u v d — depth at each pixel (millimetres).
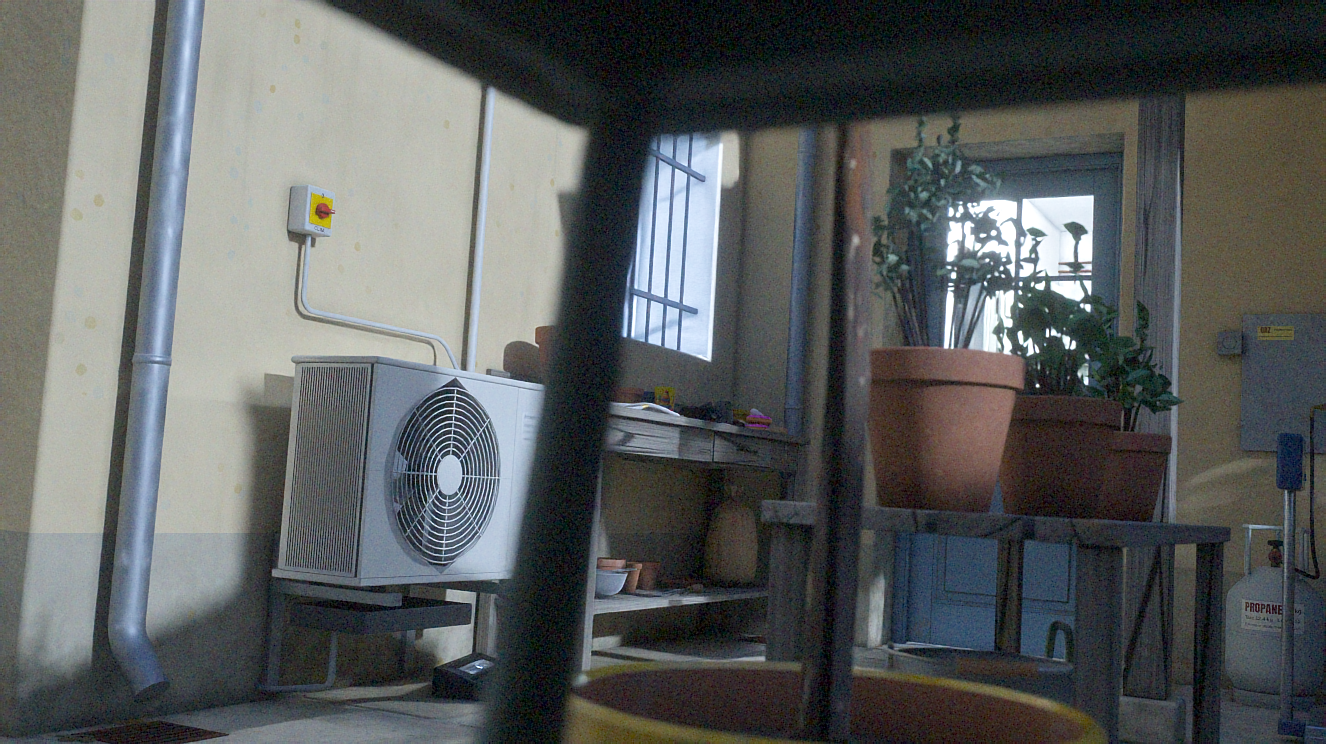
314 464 3199
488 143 4099
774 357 5706
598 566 4522
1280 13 282
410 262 3838
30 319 2844
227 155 3223
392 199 3766
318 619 3204
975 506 1494
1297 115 4819
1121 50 310
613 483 4876
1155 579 3471
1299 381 4707
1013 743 1044
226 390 3227
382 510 3159
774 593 1490
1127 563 3509
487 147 4098
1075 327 1713
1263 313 4800
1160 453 2171
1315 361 4690
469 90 4081
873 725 1132
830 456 964
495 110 4202
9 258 2901
